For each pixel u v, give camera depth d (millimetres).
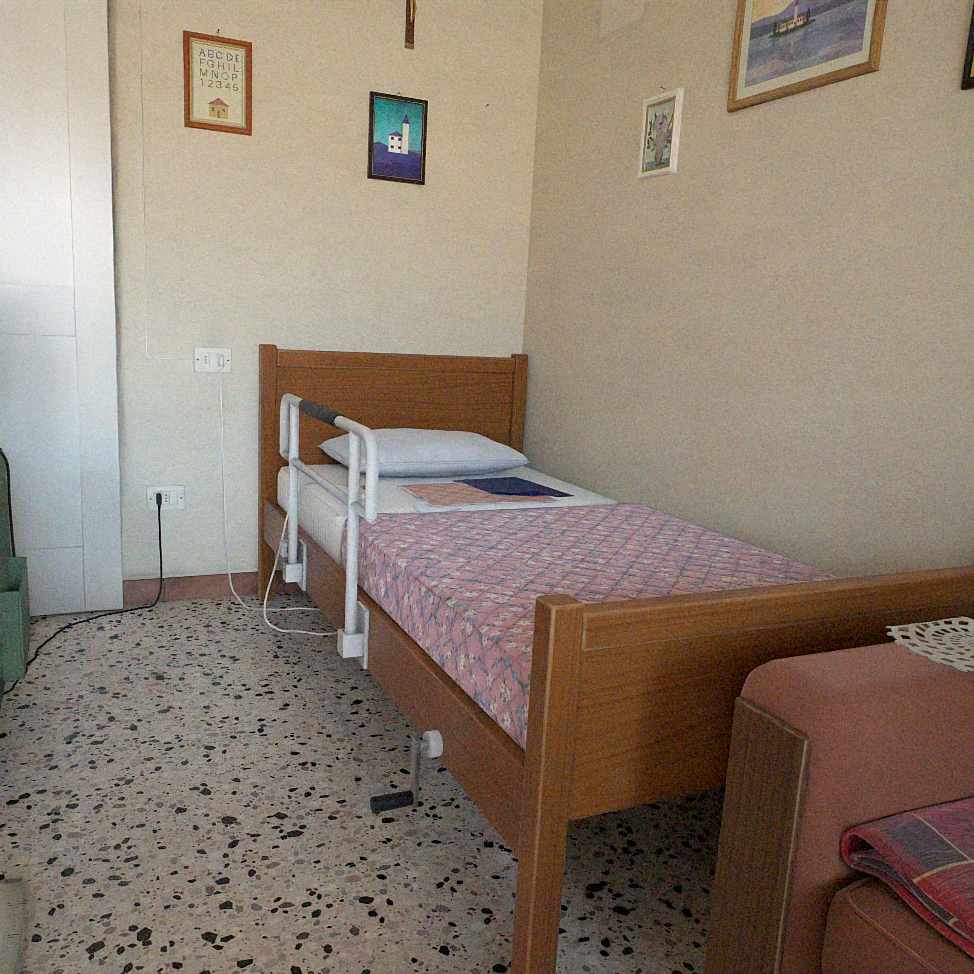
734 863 996
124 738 1982
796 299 2032
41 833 1614
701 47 2307
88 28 2448
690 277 2378
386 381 2995
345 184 2897
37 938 1349
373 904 1469
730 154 2219
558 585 1656
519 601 1546
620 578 1725
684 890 1551
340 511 2248
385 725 2114
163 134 2644
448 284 3115
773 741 933
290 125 2790
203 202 2727
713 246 2289
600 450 2817
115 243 2648
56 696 2172
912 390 1758
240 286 2822
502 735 1317
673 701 1242
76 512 2687
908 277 1758
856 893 873
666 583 1708
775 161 2079
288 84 2763
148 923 1395
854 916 850
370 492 1701
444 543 1920
